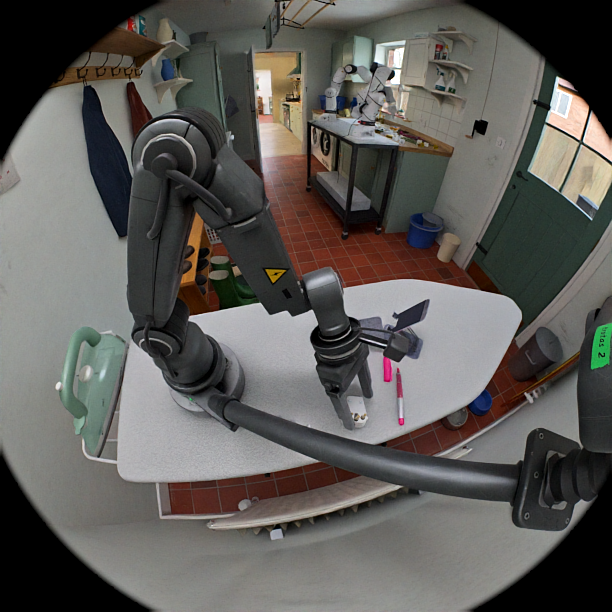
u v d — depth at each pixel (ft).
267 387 1.452
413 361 1.573
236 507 2.935
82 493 1.314
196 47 4.566
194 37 4.464
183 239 0.563
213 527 1.164
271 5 4.188
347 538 1.060
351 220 6.816
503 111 3.394
